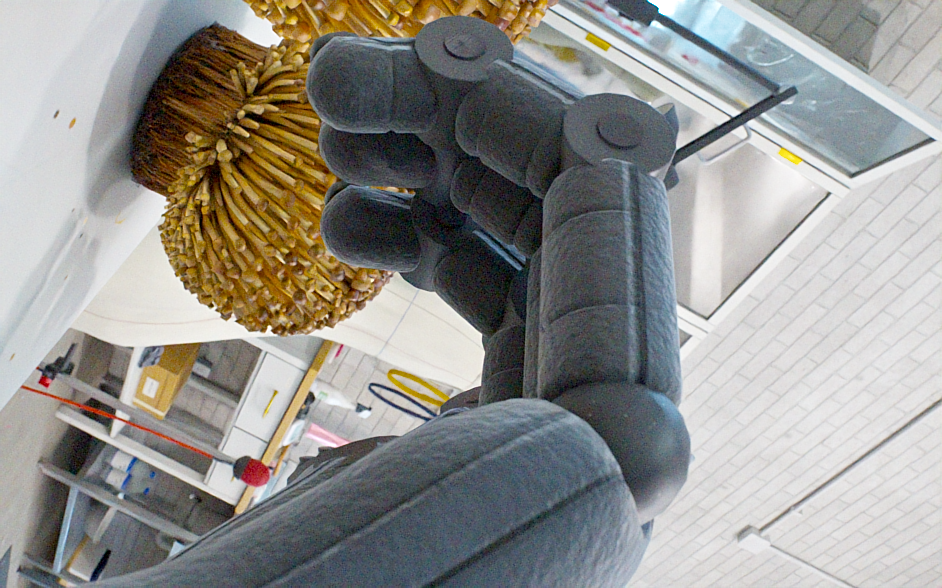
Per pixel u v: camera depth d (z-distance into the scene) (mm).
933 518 3480
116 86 320
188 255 354
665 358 103
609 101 127
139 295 1639
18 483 3520
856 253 2794
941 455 3256
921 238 2705
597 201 115
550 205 121
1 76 234
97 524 4199
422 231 160
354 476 87
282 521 84
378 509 82
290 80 332
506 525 83
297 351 3001
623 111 126
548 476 87
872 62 2398
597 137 122
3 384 366
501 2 225
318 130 343
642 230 113
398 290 1808
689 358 3236
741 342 3133
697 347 3194
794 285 2927
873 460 3352
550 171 126
